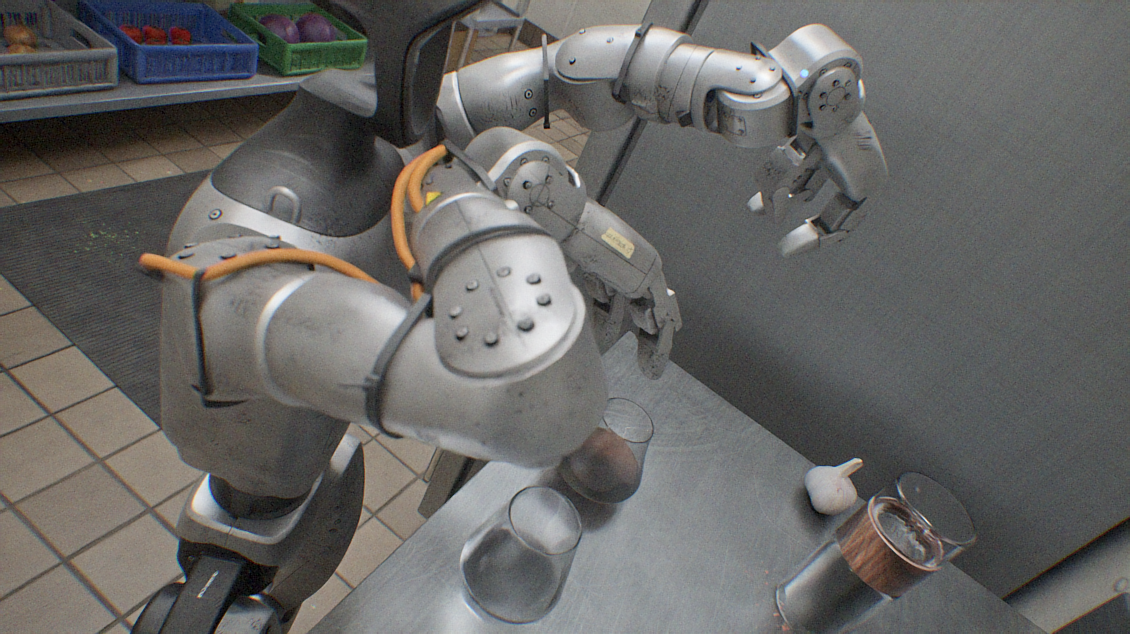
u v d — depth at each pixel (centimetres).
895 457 88.0
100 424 145.5
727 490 72.9
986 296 75.9
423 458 172.3
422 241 34.1
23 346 152.1
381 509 156.9
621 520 63.8
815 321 86.5
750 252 87.3
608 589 57.5
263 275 33.0
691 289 93.3
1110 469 76.4
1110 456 75.9
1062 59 65.3
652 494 67.9
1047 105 67.1
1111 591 76.1
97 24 201.0
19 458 134.0
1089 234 69.3
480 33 449.7
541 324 25.6
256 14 251.2
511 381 24.8
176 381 46.6
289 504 65.5
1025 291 73.9
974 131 70.8
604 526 62.4
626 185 92.3
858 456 90.5
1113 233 68.4
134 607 122.7
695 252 91.0
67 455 138.0
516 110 56.0
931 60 70.3
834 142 51.9
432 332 28.2
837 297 84.0
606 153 92.2
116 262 179.9
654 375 51.6
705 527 67.4
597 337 56.1
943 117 71.6
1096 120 65.7
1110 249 69.0
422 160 36.9
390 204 47.5
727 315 92.1
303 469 53.5
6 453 133.7
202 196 40.9
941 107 71.4
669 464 72.3
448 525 56.0
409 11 35.0
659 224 92.0
